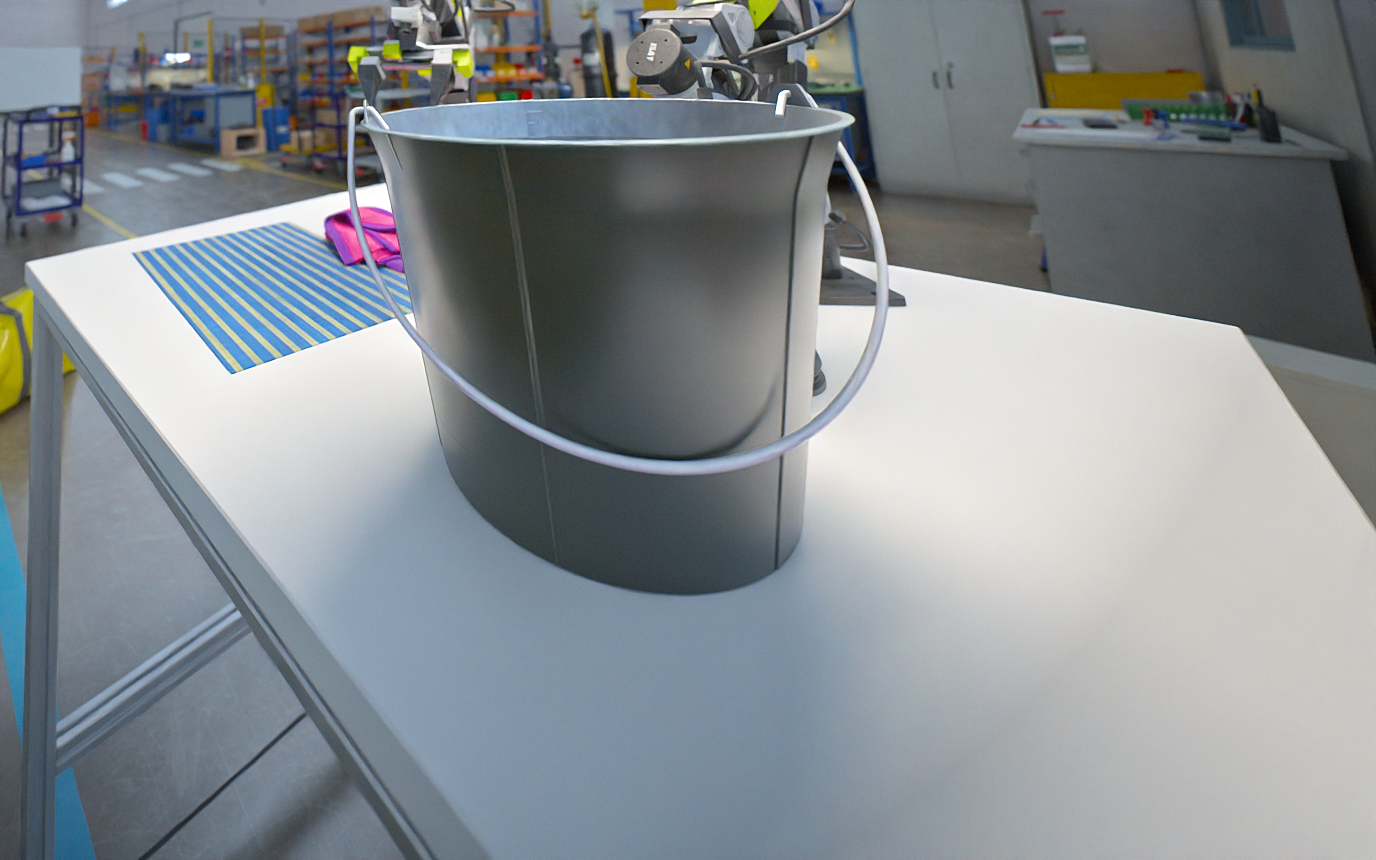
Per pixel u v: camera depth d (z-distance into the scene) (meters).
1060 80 3.778
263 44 10.840
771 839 0.200
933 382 0.466
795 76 0.703
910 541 0.318
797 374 0.305
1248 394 0.433
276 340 0.585
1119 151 2.149
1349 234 2.025
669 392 0.286
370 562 0.319
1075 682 0.245
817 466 0.378
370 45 10.063
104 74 12.554
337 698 0.267
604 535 0.297
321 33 11.252
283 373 0.523
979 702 0.239
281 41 12.423
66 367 2.190
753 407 0.291
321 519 0.351
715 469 0.281
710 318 0.284
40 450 0.821
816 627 0.273
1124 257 2.131
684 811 0.209
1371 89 1.730
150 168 7.100
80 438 1.819
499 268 0.314
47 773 0.782
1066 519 0.328
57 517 0.824
